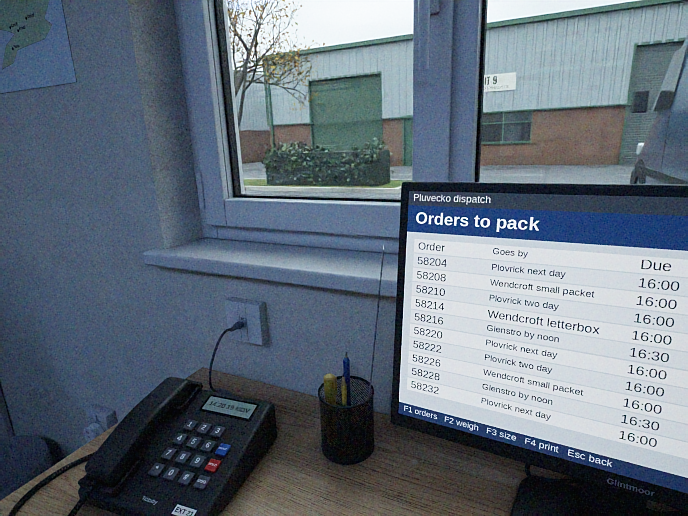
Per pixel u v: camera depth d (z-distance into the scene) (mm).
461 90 695
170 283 951
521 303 436
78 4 862
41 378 1321
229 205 940
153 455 605
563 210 408
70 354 1211
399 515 542
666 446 391
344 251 857
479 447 474
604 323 403
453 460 631
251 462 613
